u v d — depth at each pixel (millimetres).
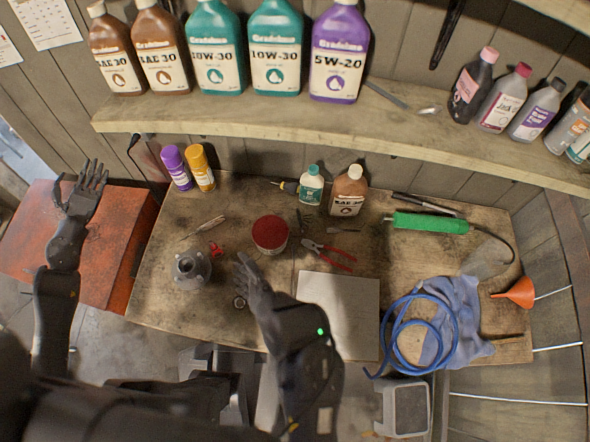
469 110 492
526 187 835
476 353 689
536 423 618
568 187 484
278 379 404
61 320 436
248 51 595
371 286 828
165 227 917
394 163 877
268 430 1026
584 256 577
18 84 675
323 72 479
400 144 499
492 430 816
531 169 483
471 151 496
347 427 1324
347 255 865
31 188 1039
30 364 154
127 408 180
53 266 451
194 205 961
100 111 551
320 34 413
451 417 1131
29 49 557
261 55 465
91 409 161
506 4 376
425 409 1180
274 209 956
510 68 491
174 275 795
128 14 503
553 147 508
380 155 856
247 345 742
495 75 520
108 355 1468
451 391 1207
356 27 395
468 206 976
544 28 381
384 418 1236
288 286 828
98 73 660
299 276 843
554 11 214
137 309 778
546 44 408
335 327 768
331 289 823
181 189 970
